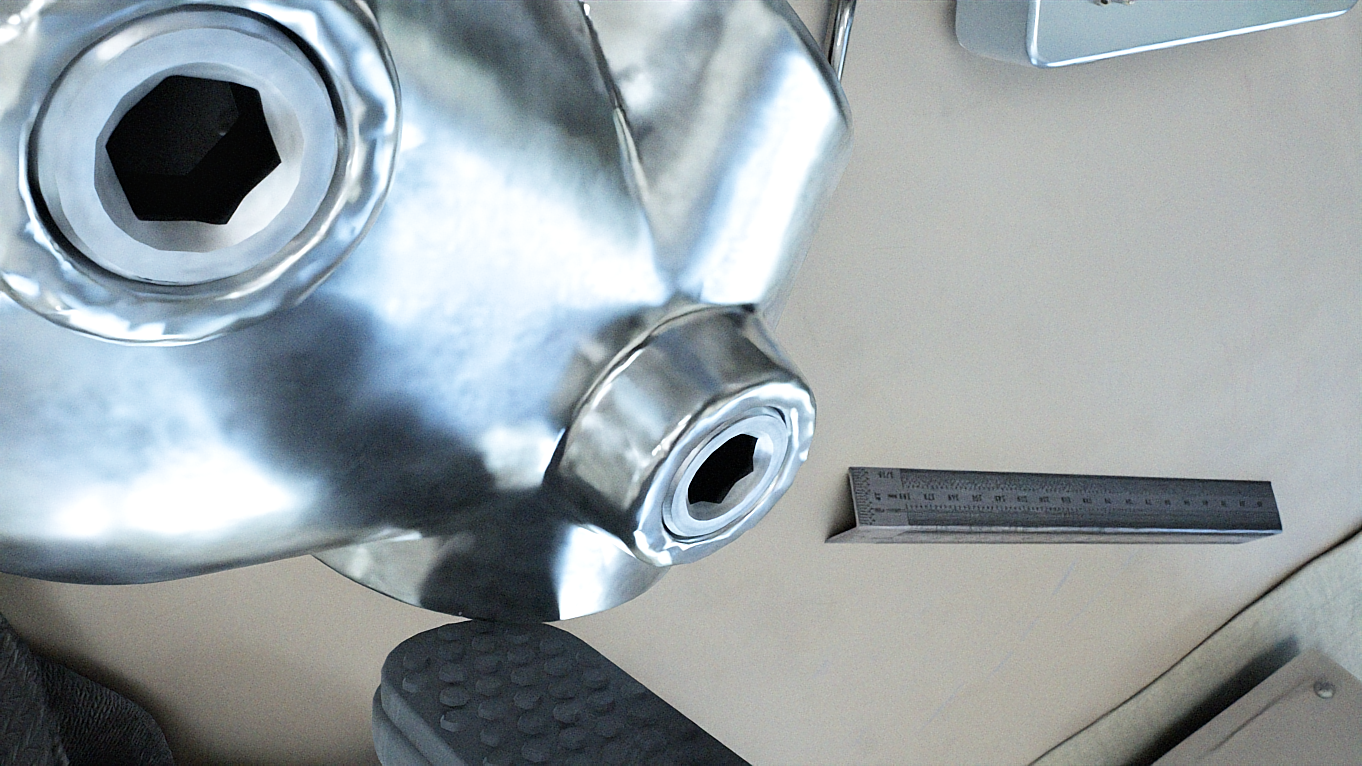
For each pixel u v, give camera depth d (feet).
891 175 1.091
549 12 0.304
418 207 0.287
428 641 0.424
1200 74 1.172
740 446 0.407
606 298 0.350
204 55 0.200
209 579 1.018
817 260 1.103
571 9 0.314
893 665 1.395
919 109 1.071
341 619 1.085
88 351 0.255
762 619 1.283
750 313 0.396
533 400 0.356
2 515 0.284
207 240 0.223
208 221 0.224
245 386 0.285
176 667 1.045
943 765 1.517
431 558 0.412
